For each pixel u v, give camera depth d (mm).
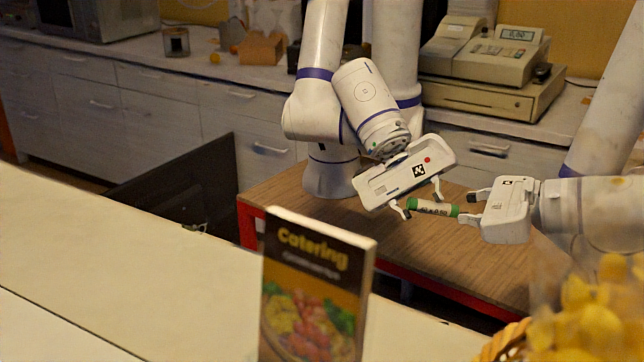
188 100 2833
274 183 1883
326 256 458
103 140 3321
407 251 1531
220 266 786
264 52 2642
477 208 1727
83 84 3217
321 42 1349
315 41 1351
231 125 2745
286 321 502
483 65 2016
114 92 3104
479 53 2074
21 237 856
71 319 695
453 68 2083
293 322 497
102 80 3118
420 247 1547
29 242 844
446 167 1113
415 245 1556
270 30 2960
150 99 2975
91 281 760
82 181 3671
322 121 1306
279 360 518
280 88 2474
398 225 1647
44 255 814
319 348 486
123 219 898
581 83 2393
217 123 2789
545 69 2030
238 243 3025
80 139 3435
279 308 503
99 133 3315
